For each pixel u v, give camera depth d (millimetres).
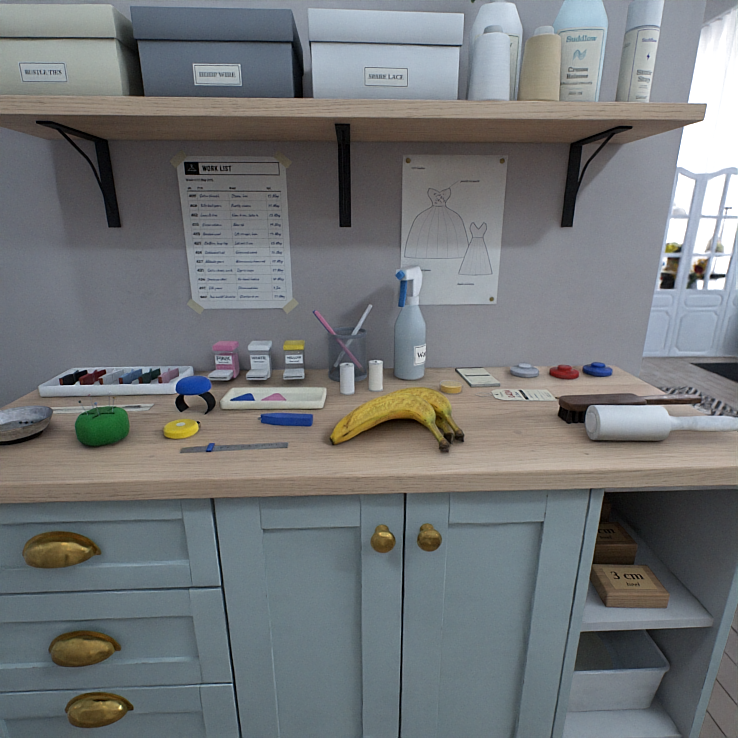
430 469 617
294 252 970
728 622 734
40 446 681
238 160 911
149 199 927
